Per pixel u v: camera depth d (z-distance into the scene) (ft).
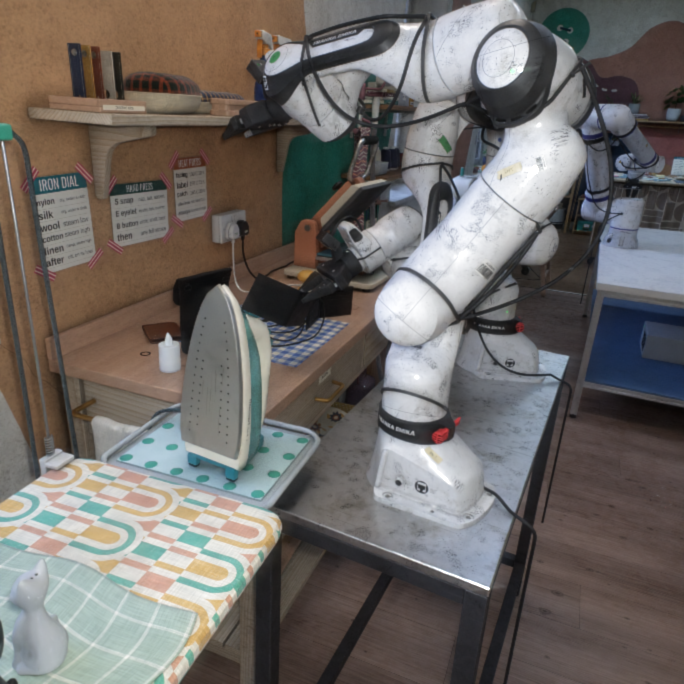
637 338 11.739
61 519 2.608
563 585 6.427
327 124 3.344
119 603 2.189
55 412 4.472
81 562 2.377
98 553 2.427
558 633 5.831
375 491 3.199
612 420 10.042
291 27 6.677
